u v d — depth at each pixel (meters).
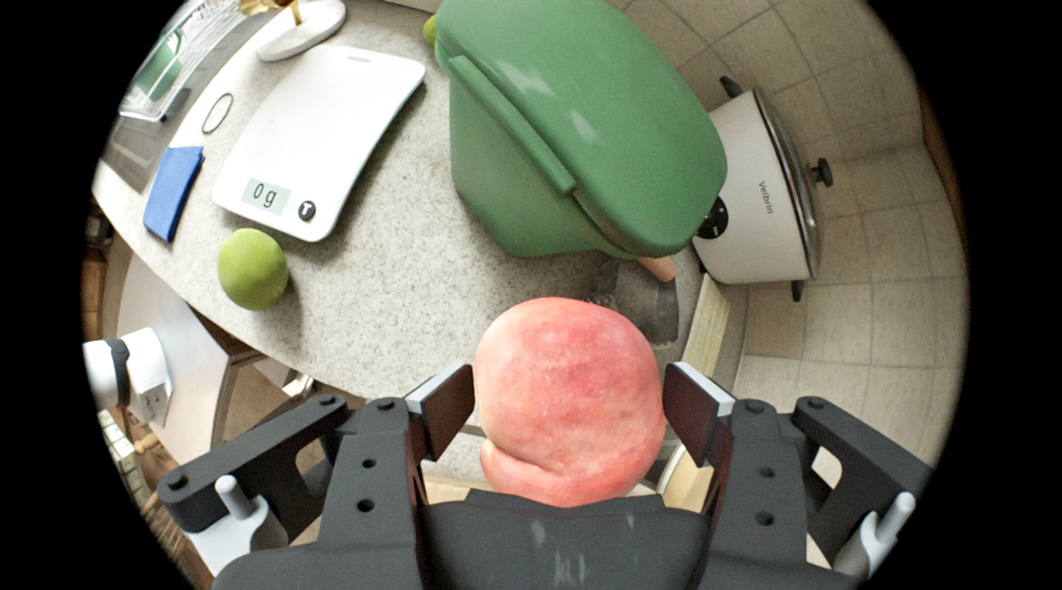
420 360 0.201
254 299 0.115
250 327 0.140
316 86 0.146
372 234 0.190
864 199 0.179
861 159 0.169
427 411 0.062
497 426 0.068
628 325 0.083
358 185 0.185
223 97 0.100
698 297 0.337
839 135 0.183
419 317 0.203
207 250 0.117
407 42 0.196
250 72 0.112
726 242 0.273
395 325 0.195
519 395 0.065
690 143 0.104
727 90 0.210
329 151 0.158
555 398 0.063
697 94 0.334
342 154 0.163
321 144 0.155
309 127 0.148
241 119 0.122
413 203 0.204
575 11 0.084
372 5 0.170
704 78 0.293
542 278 0.246
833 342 0.229
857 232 0.202
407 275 0.200
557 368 0.066
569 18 0.081
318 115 0.151
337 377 0.172
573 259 0.260
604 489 0.062
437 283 0.210
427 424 0.062
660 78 0.102
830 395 0.204
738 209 0.235
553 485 0.064
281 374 0.596
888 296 0.129
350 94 0.162
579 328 0.075
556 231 0.128
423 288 0.205
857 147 0.162
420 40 0.201
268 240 0.127
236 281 0.101
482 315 0.223
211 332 0.203
